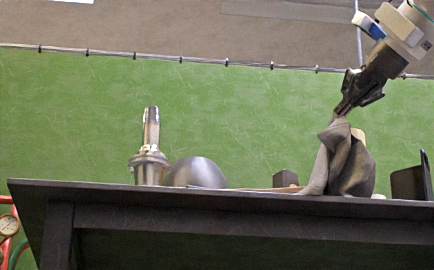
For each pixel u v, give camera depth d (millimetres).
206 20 5054
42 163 2316
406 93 2592
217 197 1326
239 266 1733
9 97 2400
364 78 1425
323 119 2507
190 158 1952
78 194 1321
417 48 1383
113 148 2368
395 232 1405
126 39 5279
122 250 1628
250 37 5237
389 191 2422
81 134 2375
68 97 2425
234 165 2394
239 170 2388
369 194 1403
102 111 2419
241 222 1376
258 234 1370
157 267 1749
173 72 2514
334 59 5489
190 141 2411
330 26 5101
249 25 5102
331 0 4680
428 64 5537
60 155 2335
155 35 5228
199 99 2482
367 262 1690
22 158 2315
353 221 1404
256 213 1387
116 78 2477
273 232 1375
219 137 2430
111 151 2362
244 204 1357
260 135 2452
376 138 2501
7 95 2402
